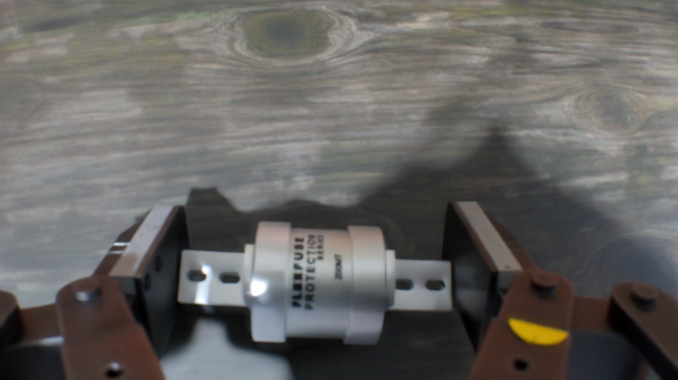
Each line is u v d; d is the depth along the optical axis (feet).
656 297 0.278
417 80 0.544
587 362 0.291
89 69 0.514
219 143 0.499
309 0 0.566
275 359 0.438
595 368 0.291
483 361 0.217
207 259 0.407
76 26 0.530
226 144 0.500
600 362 0.289
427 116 0.530
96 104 0.501
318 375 0.437
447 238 0.439
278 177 0.493
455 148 0.521
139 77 0.515
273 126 0.510
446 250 0.443
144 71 0.518
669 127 0.559
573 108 0.552
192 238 0.466
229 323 0.444
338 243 0.392
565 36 0.586
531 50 0.573
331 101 0.526
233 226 0.474
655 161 0.541
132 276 0.313
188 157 0.492
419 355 0.450
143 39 0.531
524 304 0.284
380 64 0.546
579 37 0.588
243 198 0.483
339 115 0.521
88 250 0.453
